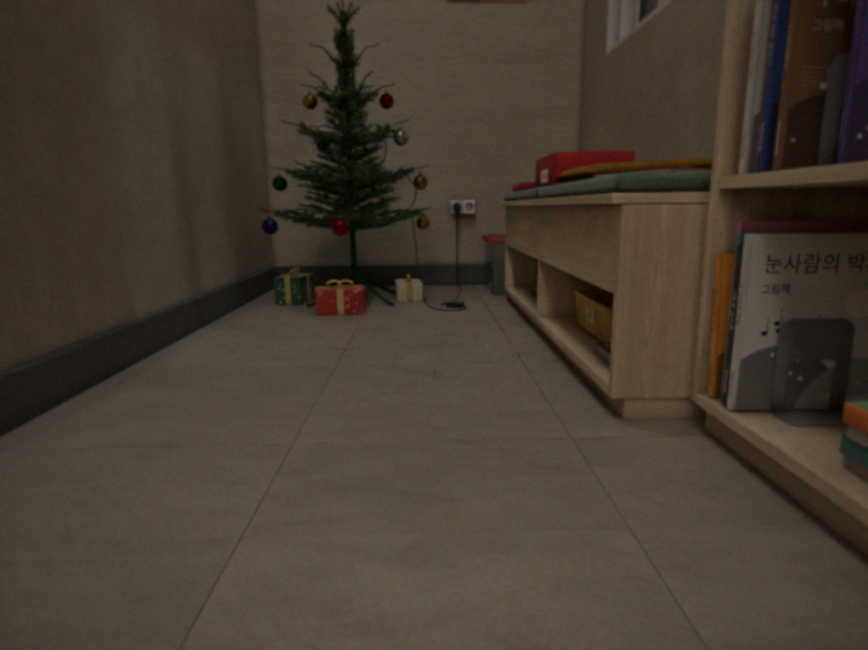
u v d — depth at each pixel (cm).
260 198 248.7
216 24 198.4
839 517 63.2
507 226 213.3
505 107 255.4
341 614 51.8
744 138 77.8
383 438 91.2
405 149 258.1
